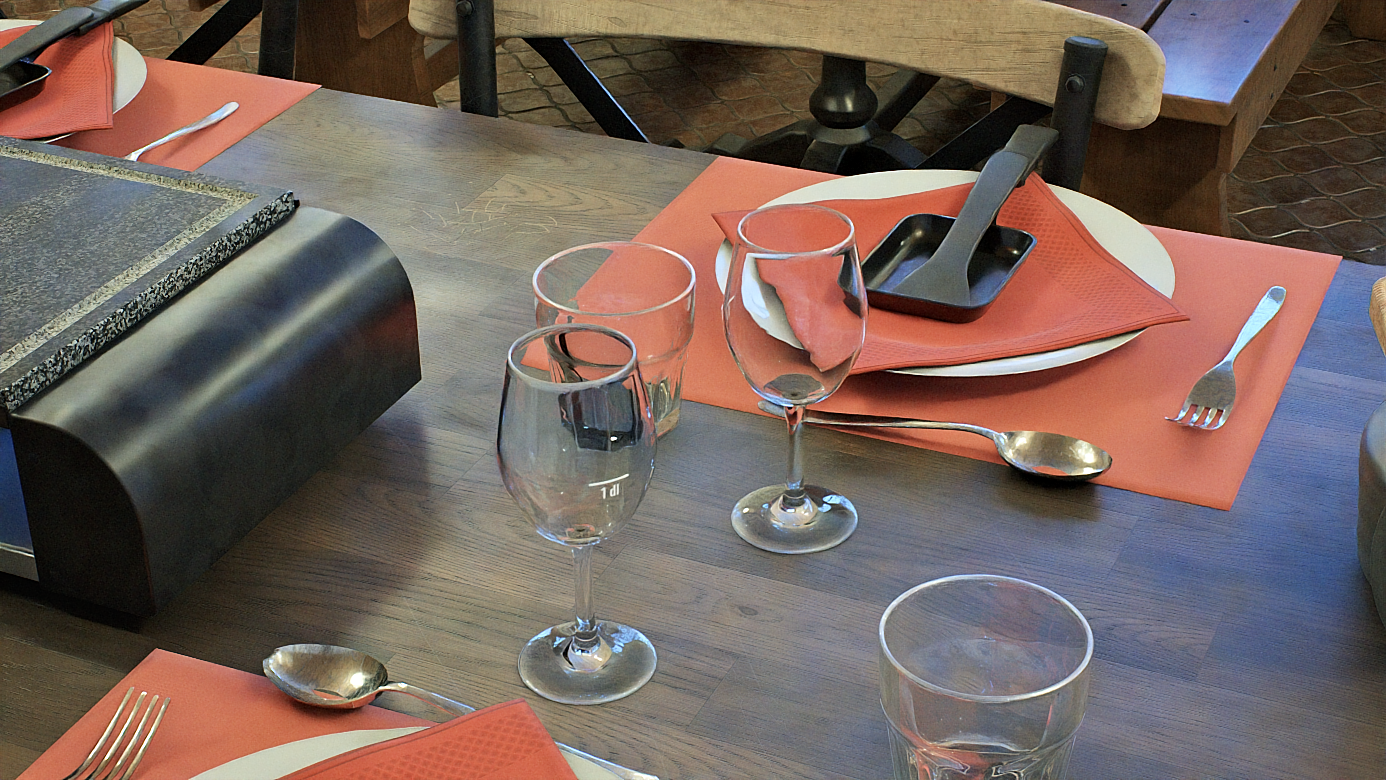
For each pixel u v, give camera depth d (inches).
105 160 48.65
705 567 43.04
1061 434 46.96
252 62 148.15
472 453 46.78
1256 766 37.72
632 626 41.44
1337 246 122.19
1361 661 40.14
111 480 39.81
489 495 45.37
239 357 42.83
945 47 59.95
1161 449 46.38
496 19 63.13
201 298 43.85
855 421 47.08
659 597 42.21
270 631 41.53
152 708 38.69
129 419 40.50
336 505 45.17
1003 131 59.75
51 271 44.14
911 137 135.76
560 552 43.57
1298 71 143.38
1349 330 50.60
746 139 128.99
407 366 47.55
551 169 58.91
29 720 39.42
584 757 38.03
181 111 62.65
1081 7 103.87
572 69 63.66
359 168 59.18
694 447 46.81
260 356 43.19
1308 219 125.07
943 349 48.38
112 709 39.61
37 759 38.47
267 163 59.56
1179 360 49.55
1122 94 56.83
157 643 41.28
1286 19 102.19
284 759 36.92
